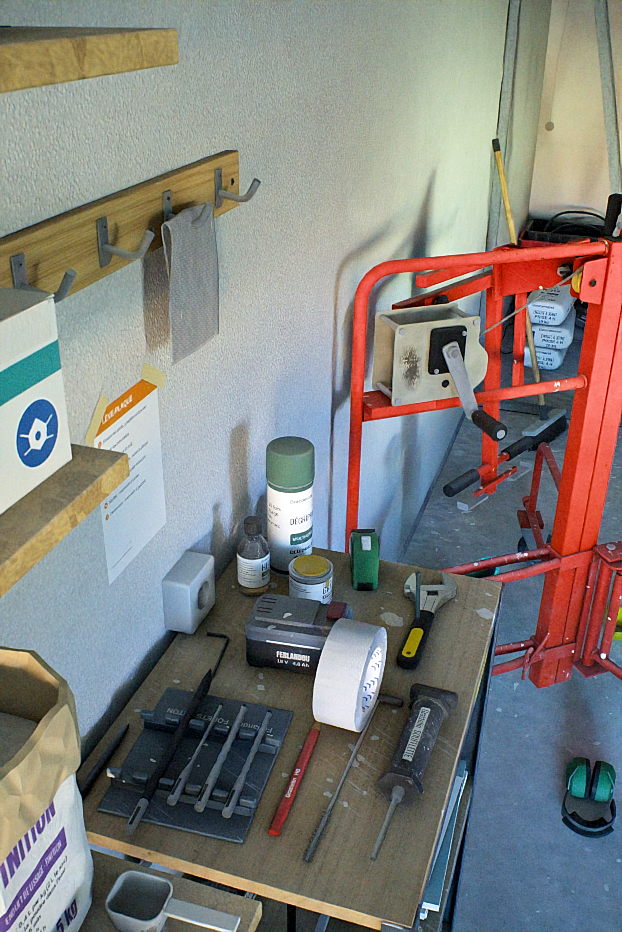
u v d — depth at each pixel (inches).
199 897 31.08
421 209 94.94
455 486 86.92
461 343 69.04
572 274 73.15
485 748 89.89
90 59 16.00
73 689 39.81
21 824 24.28
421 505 127.01
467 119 113.43
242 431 54.87
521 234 198.19
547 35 195.31
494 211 146.71
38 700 28.10
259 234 52.33
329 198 63.95
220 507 53.40
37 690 27.89
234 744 41.01
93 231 34.14
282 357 59.76
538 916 73.28
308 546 52.70
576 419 80.34
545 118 204.80
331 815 37.91
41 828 26.10
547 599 89.24
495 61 128.50
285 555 52.33
